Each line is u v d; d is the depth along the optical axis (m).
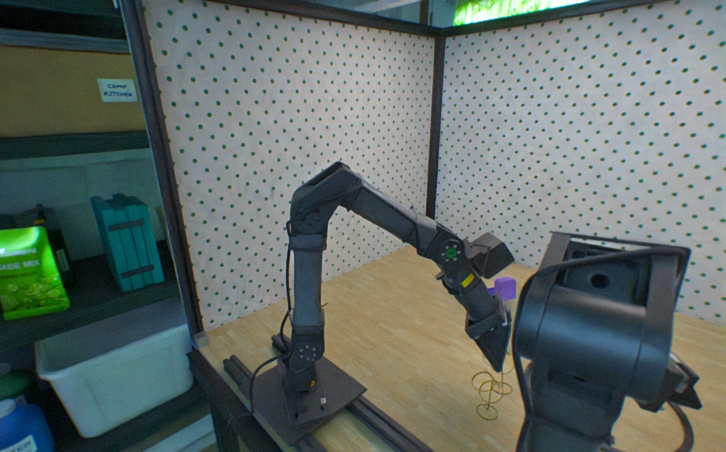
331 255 1.230
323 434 0.669
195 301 0.903
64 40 1.231
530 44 1.126
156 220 2.097
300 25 0.949
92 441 1.577
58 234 1.422
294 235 0.593
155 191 2.056
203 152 0.858
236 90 0.876
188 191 0.856
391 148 1.306
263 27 0.884
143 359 1.624
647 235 1.029
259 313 1.058
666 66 0.918
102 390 1.548
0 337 1.230
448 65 1.340
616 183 1.051
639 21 0.934
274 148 0.985
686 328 0.953
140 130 1.371
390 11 1.992
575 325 0.255
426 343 0.914
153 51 0.742
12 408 1.412
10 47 1.100
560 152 1.138
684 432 0.654
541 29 1.094
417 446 0.612
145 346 1.606
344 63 1.075
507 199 1.302
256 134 0.939
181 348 1.731
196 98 0.819
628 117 0.995
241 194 0.951
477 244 0.666
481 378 0.795
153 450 1.636
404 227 0.611
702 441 0.646
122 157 1.910
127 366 1.586
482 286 0.665
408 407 0.724
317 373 0.755
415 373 0.814
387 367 0.834
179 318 1.911
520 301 0.300
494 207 1.346
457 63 1.313
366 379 0.800
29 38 1.180
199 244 0.906
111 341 1.821
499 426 0.678
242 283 1.018
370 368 0.832
